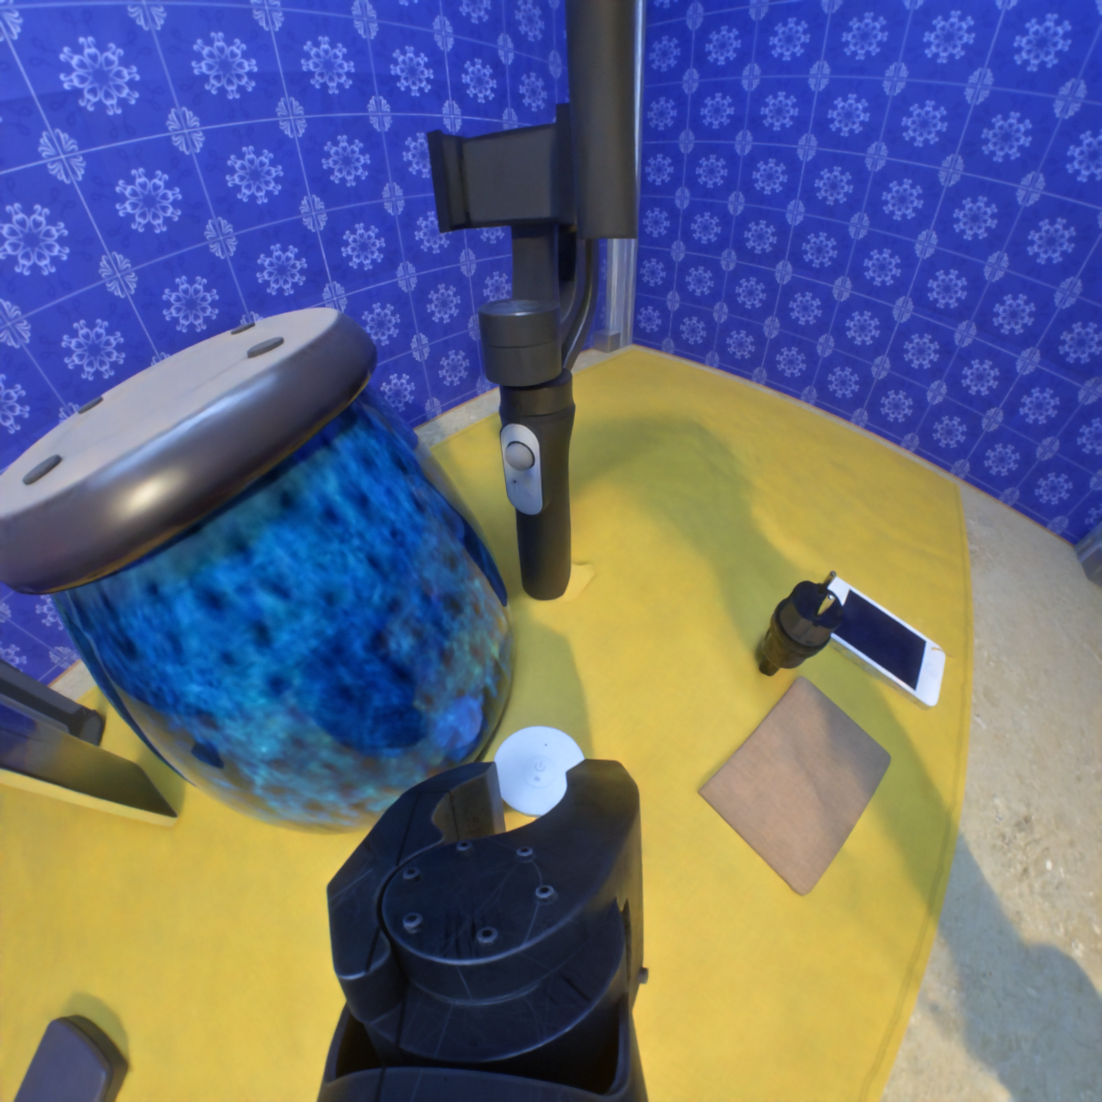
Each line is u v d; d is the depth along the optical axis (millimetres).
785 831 175
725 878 166
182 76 125
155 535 73
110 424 90
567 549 276
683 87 339
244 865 166
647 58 331
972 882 128
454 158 117
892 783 183
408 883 69
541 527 250
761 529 351
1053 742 168
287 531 106
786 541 339
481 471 426
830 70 230
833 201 334
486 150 113
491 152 113
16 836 139
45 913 113
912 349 376
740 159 371
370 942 50
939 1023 86
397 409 464
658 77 345
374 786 148
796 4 198
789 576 309
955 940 111
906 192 269
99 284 166
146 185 154
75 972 96
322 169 241
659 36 300
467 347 493
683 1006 121
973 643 241
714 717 235
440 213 128
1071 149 133
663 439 461
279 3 129
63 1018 74
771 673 245
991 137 176
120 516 66
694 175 426
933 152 222
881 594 289
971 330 305
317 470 114
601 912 66
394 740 146
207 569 91
